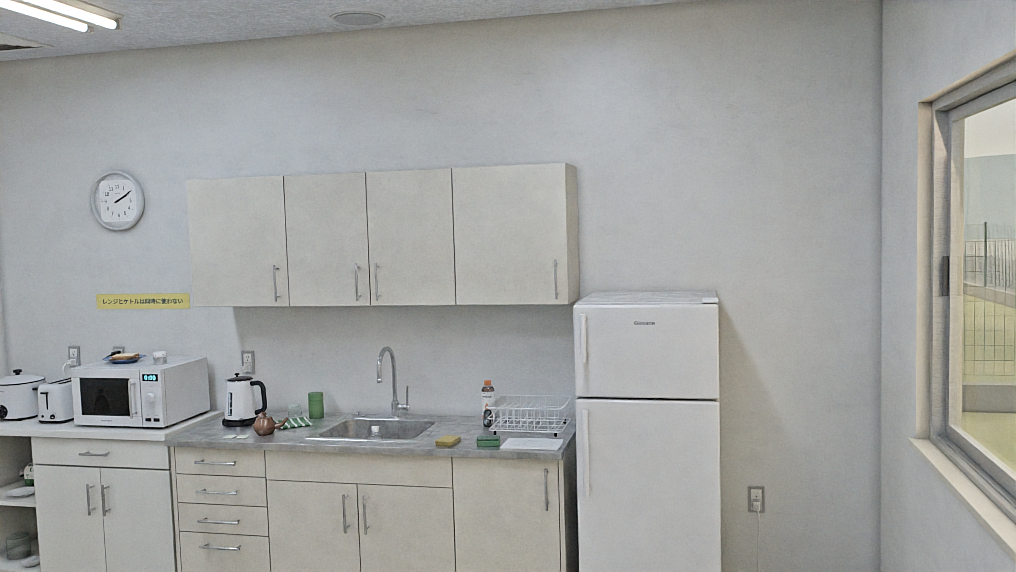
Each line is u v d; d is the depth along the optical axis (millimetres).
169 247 4385
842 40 3577
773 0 3626
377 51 4046
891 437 3445
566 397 3969
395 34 4019
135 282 4447
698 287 3792
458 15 3837
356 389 4209
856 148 3598
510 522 3485
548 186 3575
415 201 3714
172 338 4423
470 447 3498
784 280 3706
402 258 3749
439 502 3549
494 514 3498
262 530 3750
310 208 3830
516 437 3641
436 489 3547
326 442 3650
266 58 4179
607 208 3857
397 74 4033
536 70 3881
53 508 4091
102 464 4008
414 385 4138
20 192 4565
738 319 3764
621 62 3791
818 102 3618
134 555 4007
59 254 4540
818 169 3639
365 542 3641
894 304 3362
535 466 3442
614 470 3293
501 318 4011
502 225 3634
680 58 3732
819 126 3624
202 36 4101
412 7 3675
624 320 3239
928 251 2986
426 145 4028
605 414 3284
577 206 3882
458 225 3678
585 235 3889
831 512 3738
